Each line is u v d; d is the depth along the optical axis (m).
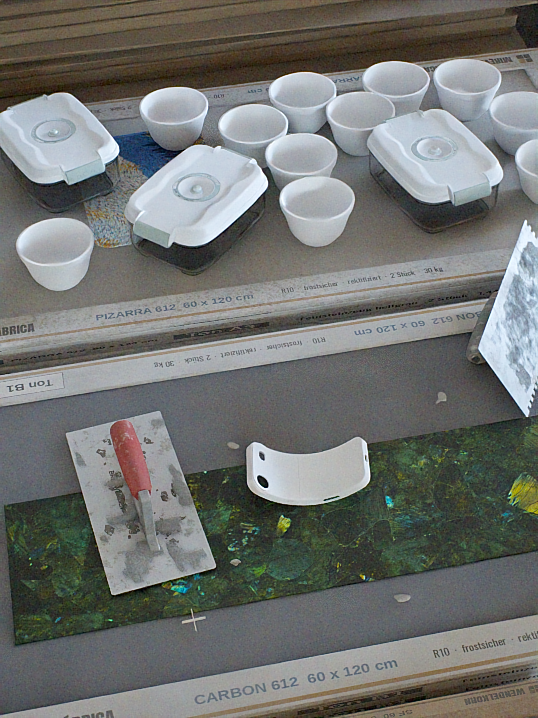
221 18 2.477
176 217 2.010
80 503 1.726
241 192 2.041
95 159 2.124
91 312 1.989
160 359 1.912
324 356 1.914
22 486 1.753
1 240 2.127
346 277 2.031
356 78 2.430
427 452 1.772
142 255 2.090
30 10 2.399
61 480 1.759
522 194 2.175
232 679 1.528
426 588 1.617
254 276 2.046
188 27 2.461
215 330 2.005
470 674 1.527
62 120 2.200
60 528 1.697
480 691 1.488
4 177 2.249
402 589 1.617
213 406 1.848
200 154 2.120
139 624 1.591
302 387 1.870
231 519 1.700
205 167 2.095
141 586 1.623
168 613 1.598
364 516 1.697
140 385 1.882
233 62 2.514
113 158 2.149
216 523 1.696
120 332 1.965
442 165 2.084
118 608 1.606
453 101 2.287
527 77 2.425
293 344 1.927
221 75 2.535
